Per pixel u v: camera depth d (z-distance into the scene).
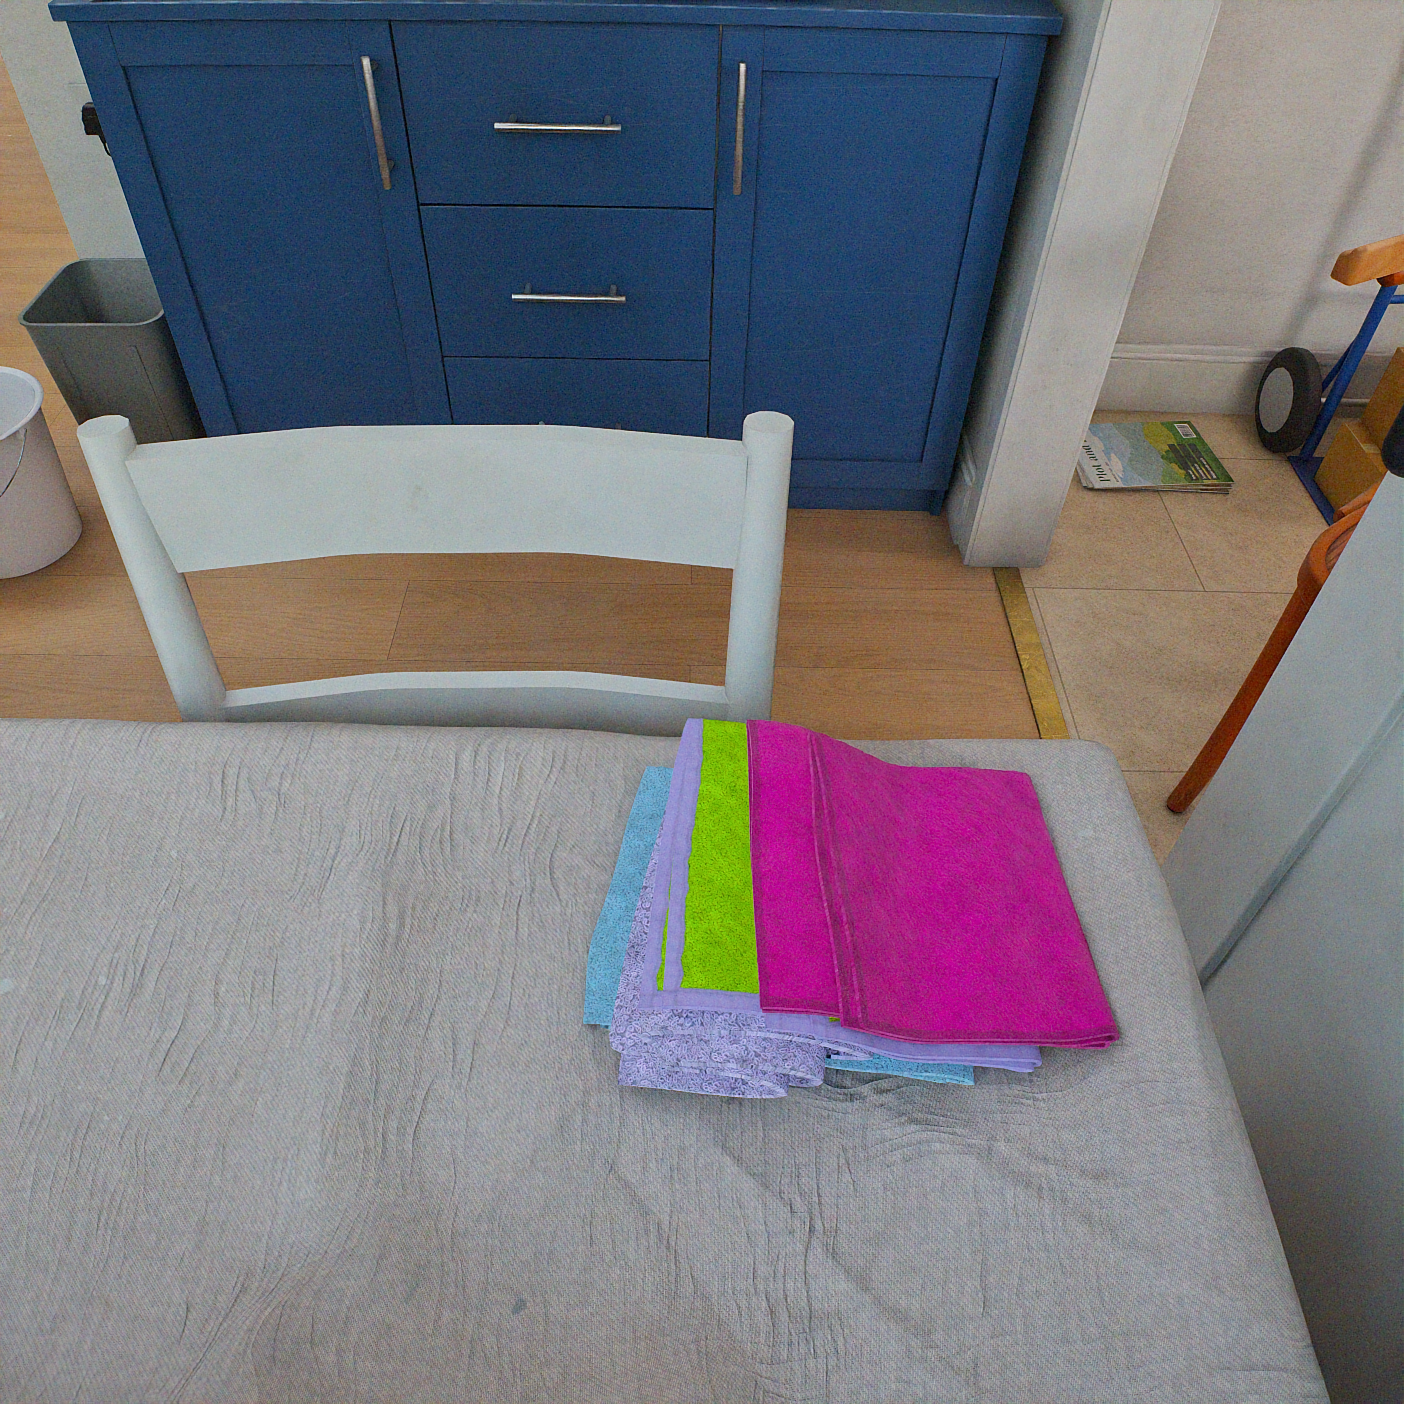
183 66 1.417
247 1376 0.346
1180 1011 0.483
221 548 0.597
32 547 1.796
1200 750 1.601
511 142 1.484
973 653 1.732
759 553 0.593
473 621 1.762
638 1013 0.471
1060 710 1.645
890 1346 0.403
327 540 0.606
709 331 1.691
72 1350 0.390
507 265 1.614
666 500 0.584
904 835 0.528
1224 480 2.044
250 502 0.579
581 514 0.599
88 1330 0.396
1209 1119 0.450
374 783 0.570
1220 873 0.850
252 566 1.846
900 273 1.627
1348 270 1.064
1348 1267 0.683
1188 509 2.004
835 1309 0.411
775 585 0.611
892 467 1.874
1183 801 1.497
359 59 1.406
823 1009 0.445
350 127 1.477
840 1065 0.470
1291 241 1.981
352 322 1.690
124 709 1.618
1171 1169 0.440
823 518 1.962
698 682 1.677
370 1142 0.443
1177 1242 0.422
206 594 1.796
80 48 1.392
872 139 1.486
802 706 1.647
